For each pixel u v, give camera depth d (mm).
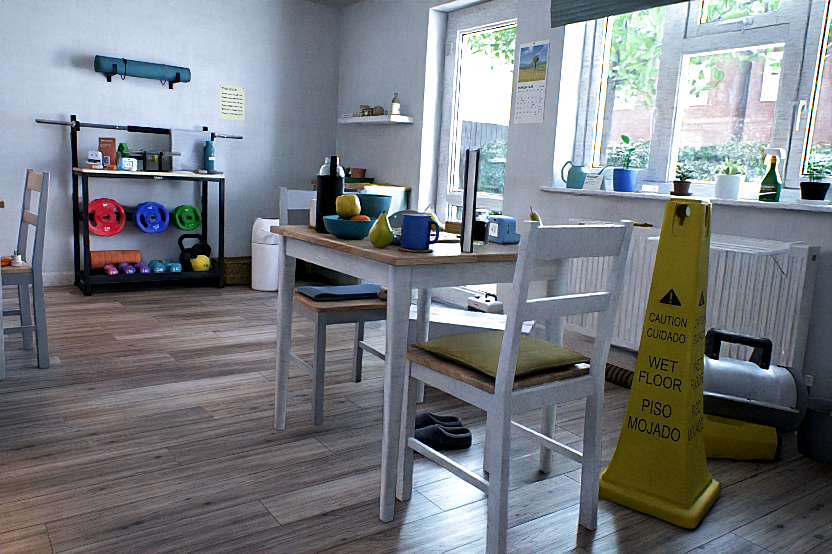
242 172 5404
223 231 4923
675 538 1833
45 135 4577
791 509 2042
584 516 1860
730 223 2951
